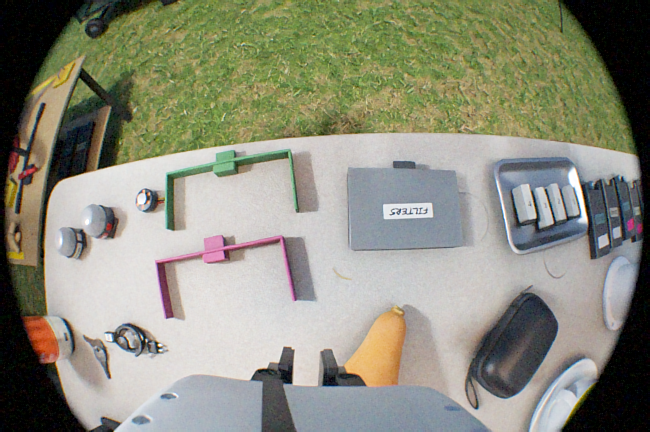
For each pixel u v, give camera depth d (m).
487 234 0.286
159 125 1.136
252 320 0.271
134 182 0.301
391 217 0.274
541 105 1.163
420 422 0.057
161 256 0.283
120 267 0.280
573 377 0.234
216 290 0.277
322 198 0.295
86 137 0.919
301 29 1.237
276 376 0.114
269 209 0.293
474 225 0.288
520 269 0.277
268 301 0.275
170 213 0.283
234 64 1.195
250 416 0.057
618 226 0.267
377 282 0.278
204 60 1.208
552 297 0.268
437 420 0.057
